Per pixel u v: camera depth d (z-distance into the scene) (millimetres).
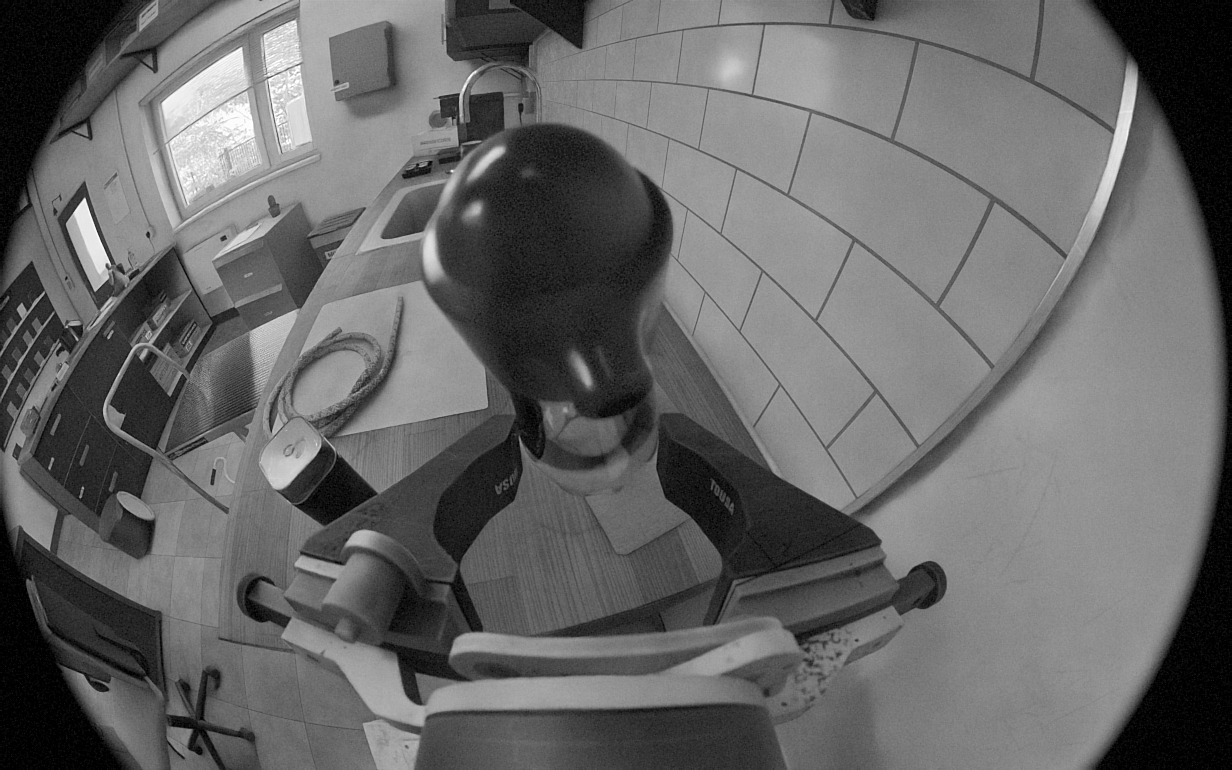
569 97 730
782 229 252
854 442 223
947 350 139
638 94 406
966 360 127
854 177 169
